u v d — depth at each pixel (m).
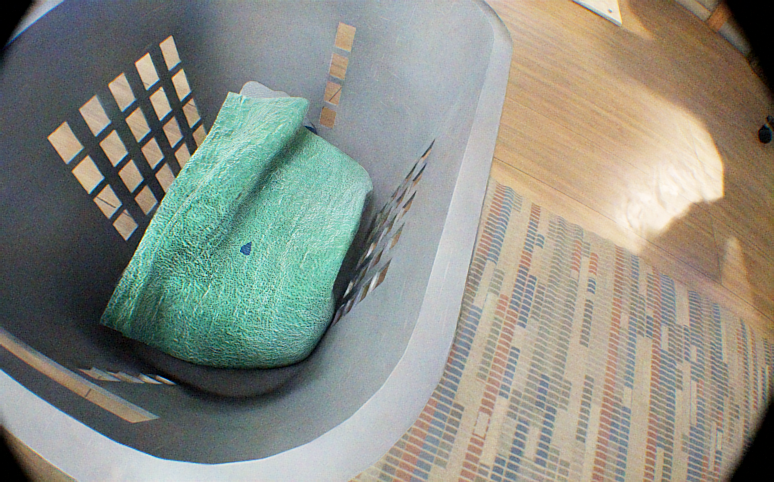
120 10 0.260
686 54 1.217
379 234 0.360
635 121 0.803
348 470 0.121
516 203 0.557
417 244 0.212
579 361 0.445
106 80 0.273
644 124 0.808
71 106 0.250
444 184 0.221
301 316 0.313
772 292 0.636
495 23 0.316
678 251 0.608
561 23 0.990
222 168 0.310
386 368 0.149
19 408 0.103
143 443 0.116
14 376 0.108
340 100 0.461
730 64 1.416
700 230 0.659
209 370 0.345
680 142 0.818
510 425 0.385
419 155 0.368
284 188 0.359
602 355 0.457
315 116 0.487
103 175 0.302
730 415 0.456
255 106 0.383
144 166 0.347
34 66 0.208
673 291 0.549
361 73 0.429
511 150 0.626
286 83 0.460
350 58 0.420
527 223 0.543
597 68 0.894
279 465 0.117
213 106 0.422
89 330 0.282
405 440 0.355
